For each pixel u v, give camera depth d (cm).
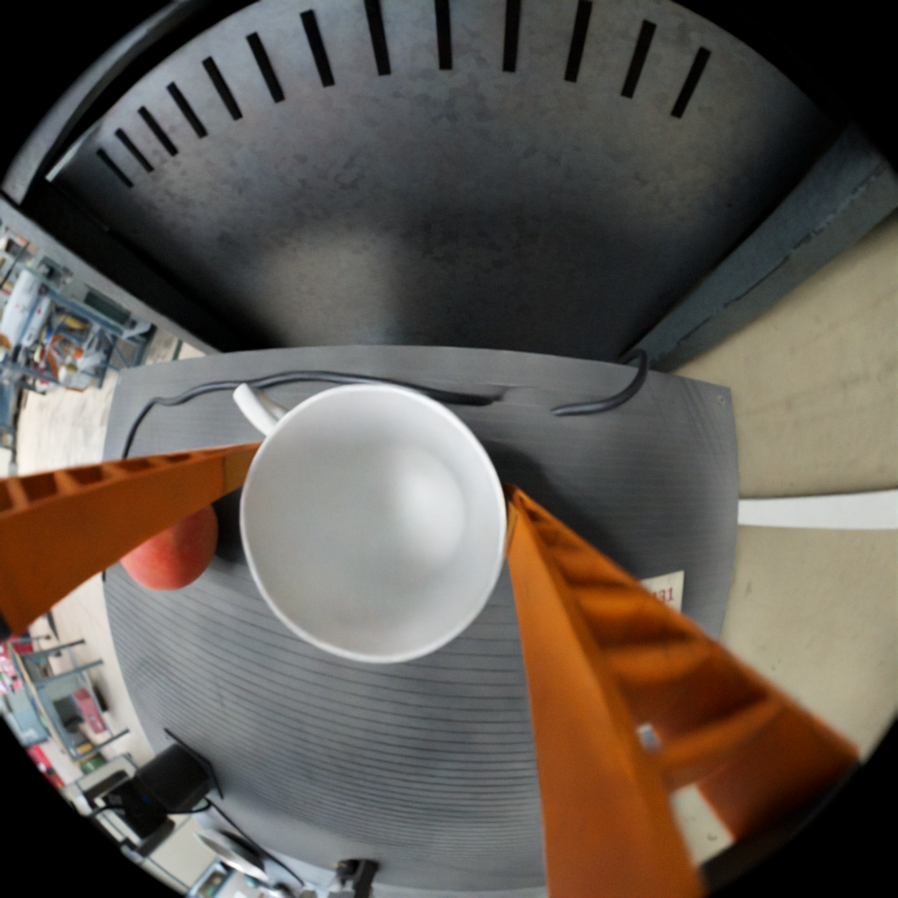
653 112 6.4
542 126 9.4
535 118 9.0
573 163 11.5
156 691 14.8
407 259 22.0
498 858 10.5
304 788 13.3
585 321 28.4
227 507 17.8
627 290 22.0
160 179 8.6
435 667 15.7
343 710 15.2
